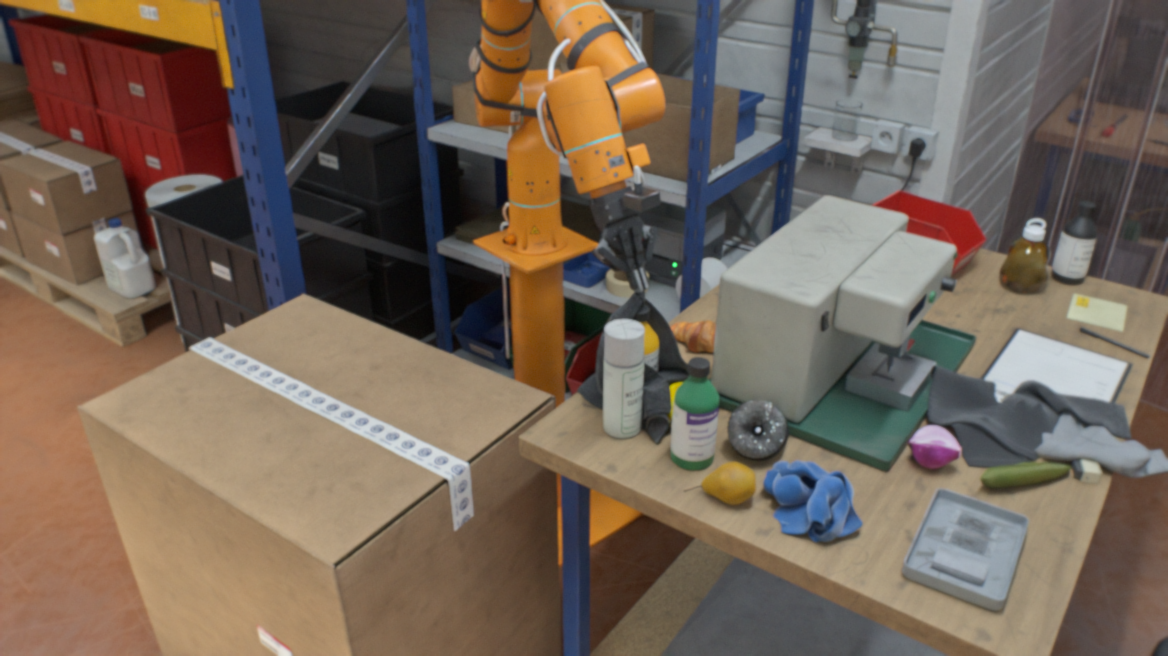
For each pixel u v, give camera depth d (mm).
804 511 1414
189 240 2860
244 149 2346
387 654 1532
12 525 2603
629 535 2593
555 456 1545
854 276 1557
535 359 2403
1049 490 1458
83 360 3378
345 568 1375
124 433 1634
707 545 2275
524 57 1960
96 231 3582
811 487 1457
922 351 1814
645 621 2065
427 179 2731
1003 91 2680
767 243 1669
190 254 2893
